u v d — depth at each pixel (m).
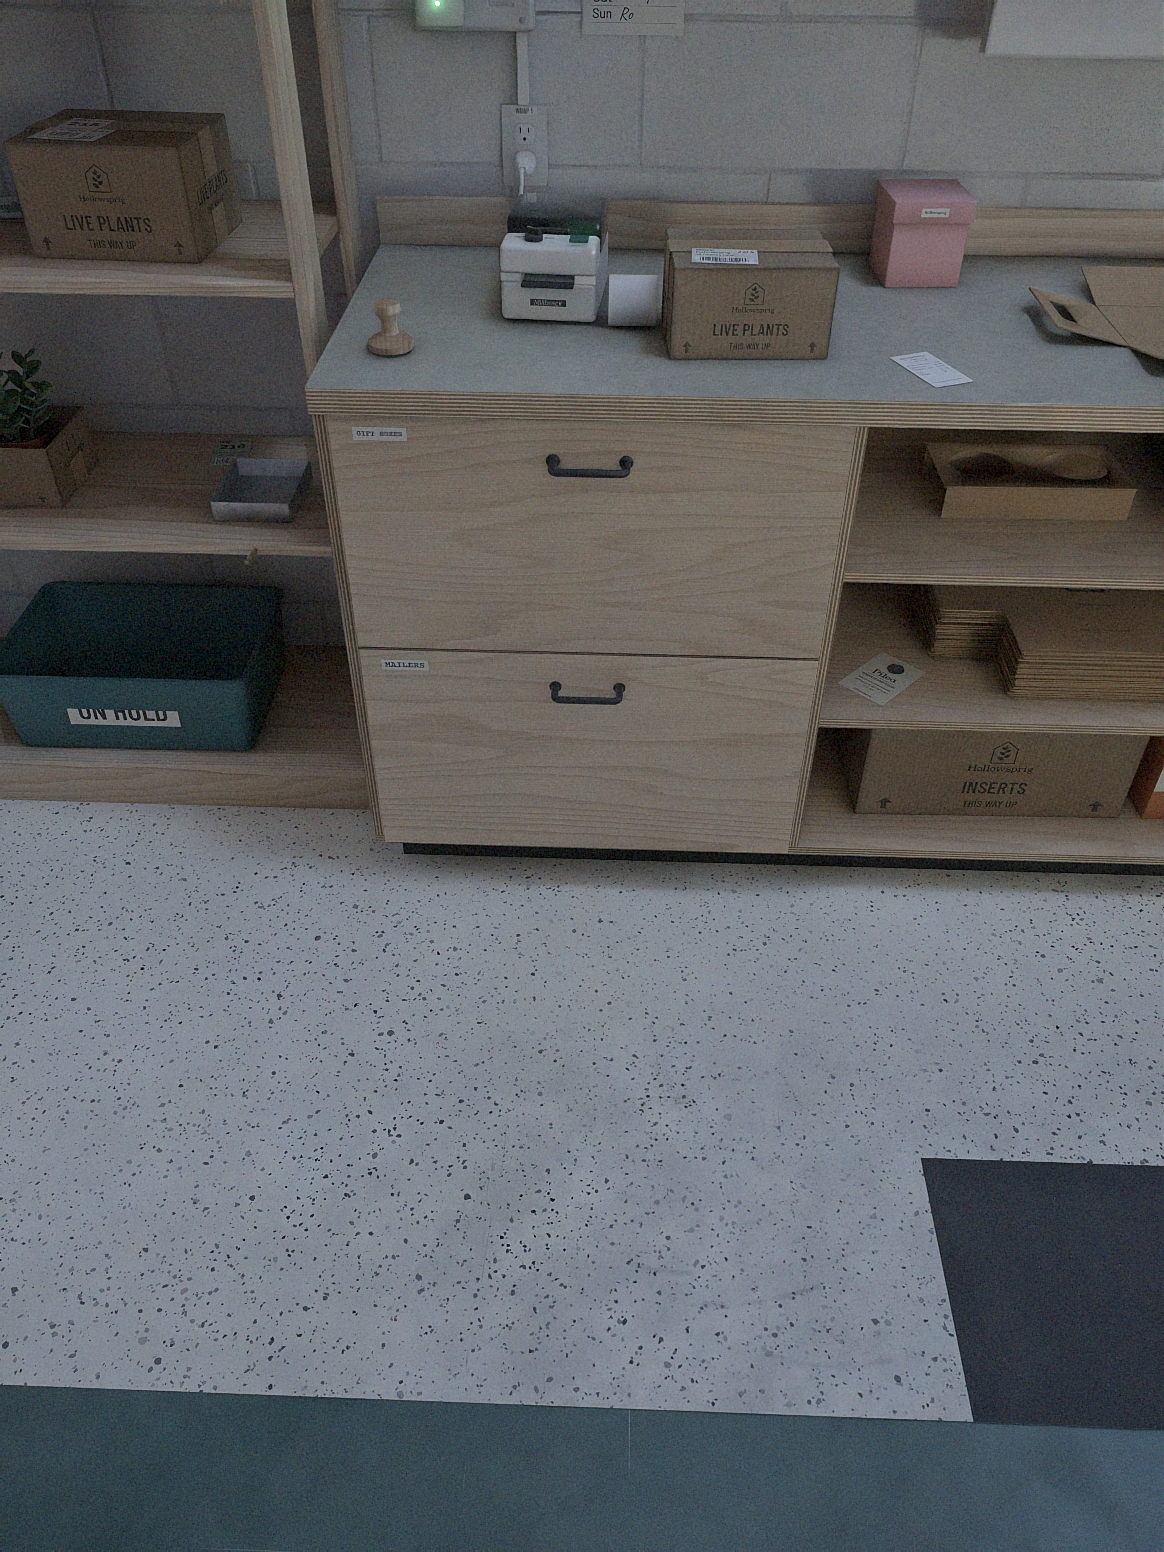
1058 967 1.960
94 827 2.196
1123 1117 1.744
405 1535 0.534
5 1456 0.557
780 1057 1.819
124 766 2.182
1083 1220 1.615
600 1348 1.485
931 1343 1.493
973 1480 0.553
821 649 1.763
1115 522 1.791
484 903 2.059
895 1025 1.867
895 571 1.678
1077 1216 1.619
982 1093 1.773
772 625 1.716
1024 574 1.674
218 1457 0.558
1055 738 1.970
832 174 1.870
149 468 2.072
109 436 2.167
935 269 1.785
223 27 1.769
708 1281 1.551
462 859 2.140
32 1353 1.475
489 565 1.668
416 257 1.891
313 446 2.142
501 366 1.556
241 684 2.101
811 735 1.867
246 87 1.819
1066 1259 1.572
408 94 1.817
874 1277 1.557
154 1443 0.562
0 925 2.011
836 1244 1.591
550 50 1.774
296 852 2.151
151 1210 1.620
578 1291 1.540
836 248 1.921
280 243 1.747
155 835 2.181
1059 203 1.886
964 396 1.494
